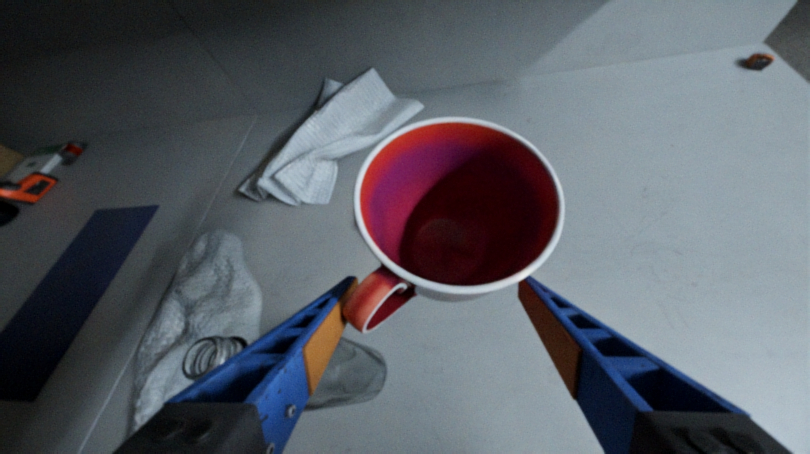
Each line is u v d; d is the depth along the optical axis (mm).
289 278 532
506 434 357
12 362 543
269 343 79
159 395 462
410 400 394
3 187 759
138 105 847
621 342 73
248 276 551
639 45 641
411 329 444
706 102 569
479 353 409
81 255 662
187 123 893
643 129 563
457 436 365
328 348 90
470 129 133
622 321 398
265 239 592
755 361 351
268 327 489
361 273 510
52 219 759
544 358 392
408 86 752
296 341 76
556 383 375
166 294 543
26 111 888
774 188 456
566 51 658
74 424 463
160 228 667
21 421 482
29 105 867
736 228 435
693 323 382
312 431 397
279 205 636
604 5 578
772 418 323
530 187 128
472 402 380
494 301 443
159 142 864
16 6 631
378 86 721
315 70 725
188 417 53
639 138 553
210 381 63
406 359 423
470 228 175
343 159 677
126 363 503
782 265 399
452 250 170
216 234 625
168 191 733
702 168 497
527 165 126
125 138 913
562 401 364
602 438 63
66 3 620
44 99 845
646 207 478
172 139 860
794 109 525
